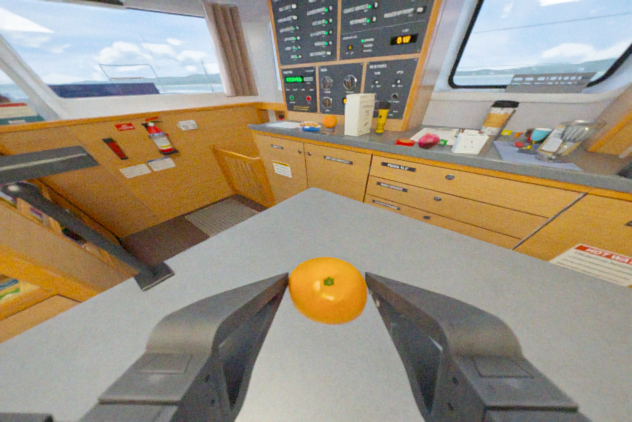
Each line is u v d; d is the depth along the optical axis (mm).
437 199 753
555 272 421
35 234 613
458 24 917
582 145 700
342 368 291
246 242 526
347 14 792
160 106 1419
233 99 1673
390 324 93
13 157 230
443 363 57
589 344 308
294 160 1139
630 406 250
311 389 272
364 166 868
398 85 840
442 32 734
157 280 418
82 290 581
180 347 56
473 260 454
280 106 1619
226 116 1666
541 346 307
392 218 599
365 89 930
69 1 974
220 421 61
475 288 394
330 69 969
